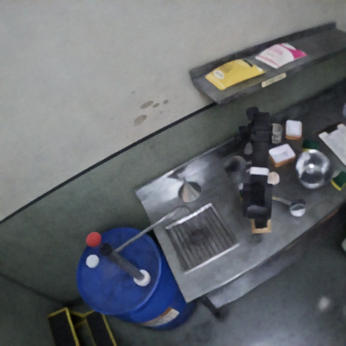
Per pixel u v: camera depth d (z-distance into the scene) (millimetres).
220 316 1544
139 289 1084
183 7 766
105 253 840
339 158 1065
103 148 1047
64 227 1257
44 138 908
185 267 1004
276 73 838
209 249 1024
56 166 1011
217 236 1036
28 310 1359
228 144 1272
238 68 842
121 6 696
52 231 1243
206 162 1297
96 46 763
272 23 909
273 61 864
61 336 1297
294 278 1529
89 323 1536
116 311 1038
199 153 1269
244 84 846
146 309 1078
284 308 1417
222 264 966
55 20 645
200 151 1262
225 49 938
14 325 1130
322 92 1285
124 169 1160
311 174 1078
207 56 935
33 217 1134
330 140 1151
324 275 1445
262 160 720
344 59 1196
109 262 1223
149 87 943
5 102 748
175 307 1315
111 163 1111
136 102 966
